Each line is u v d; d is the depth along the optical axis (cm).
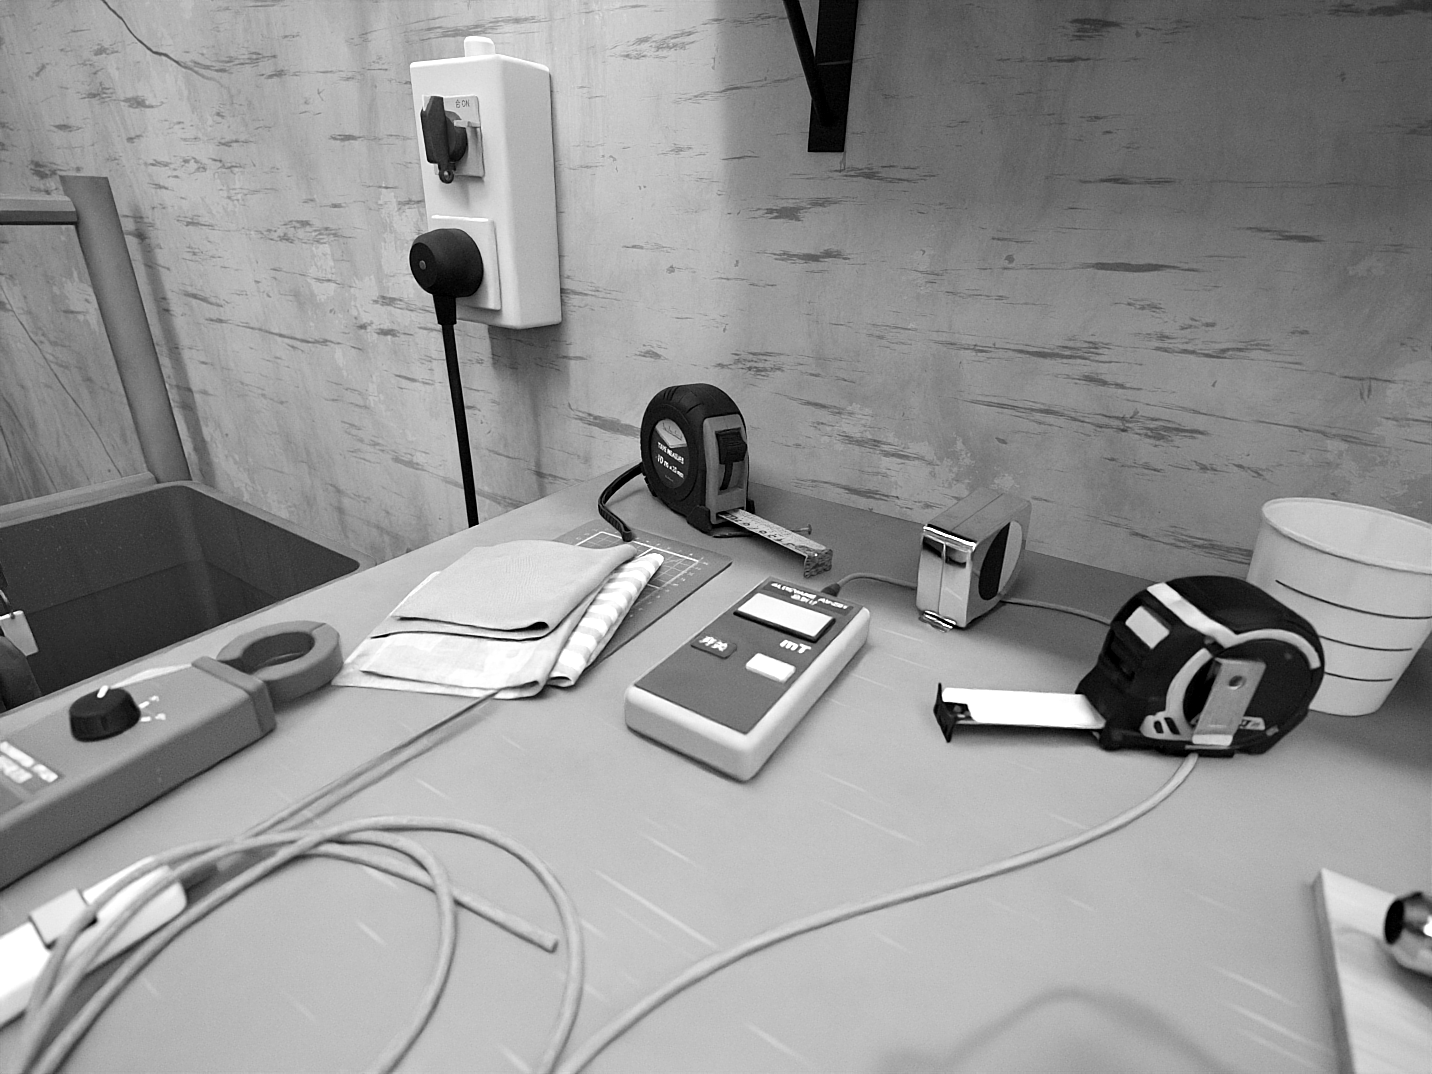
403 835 29.6
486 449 90.9
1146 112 45.4
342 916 26.2
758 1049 22.6
